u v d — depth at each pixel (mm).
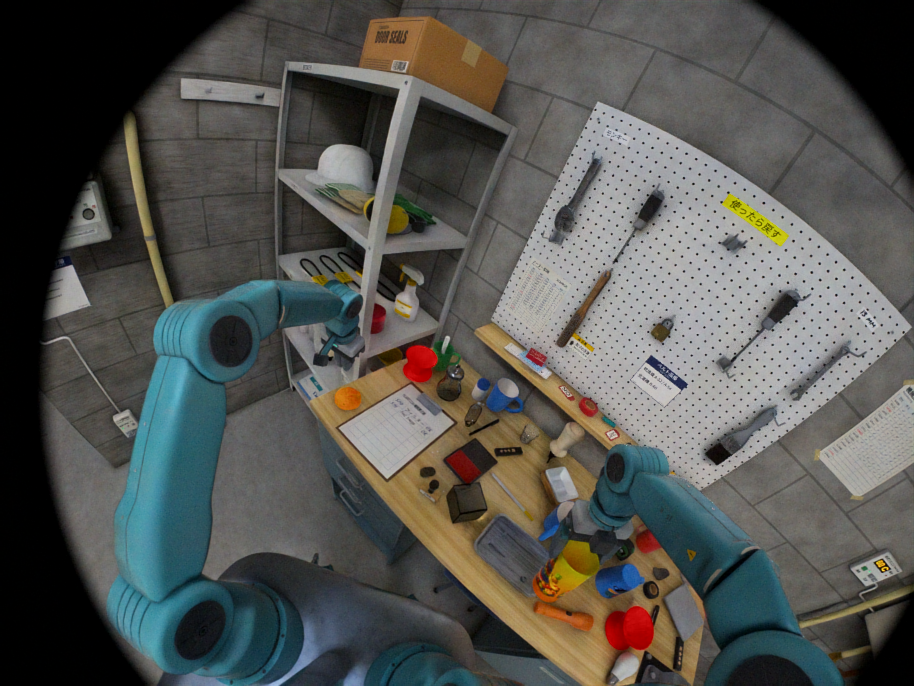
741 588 166
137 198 500
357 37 671
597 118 566
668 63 437
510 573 682
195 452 223
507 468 914
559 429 1047
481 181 834
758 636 130
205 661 183
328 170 828
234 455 1246
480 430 970
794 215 427
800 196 416
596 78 534
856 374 446
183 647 163
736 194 480
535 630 601
